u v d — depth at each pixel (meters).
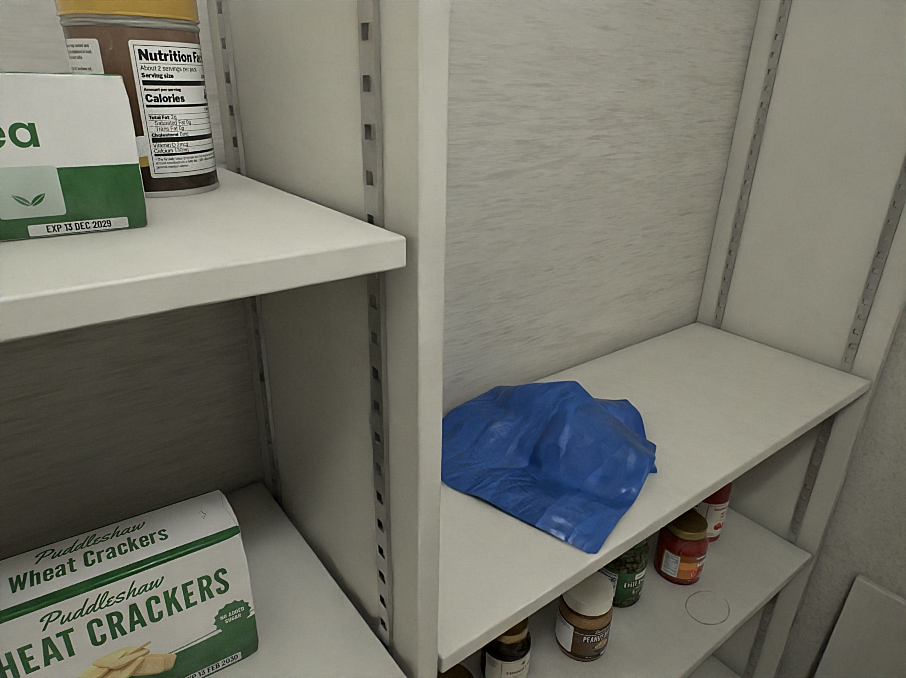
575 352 0.988
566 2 0.738
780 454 1.118
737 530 1.161
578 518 0.626
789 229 1.016
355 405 0.447
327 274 0.305
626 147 0.895
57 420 0.545
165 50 0.384
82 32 0.369
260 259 0.282
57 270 0.258
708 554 1.100
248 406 0.658
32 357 0.517
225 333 0.614
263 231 0.330
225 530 0.436
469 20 0.665
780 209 1.020
